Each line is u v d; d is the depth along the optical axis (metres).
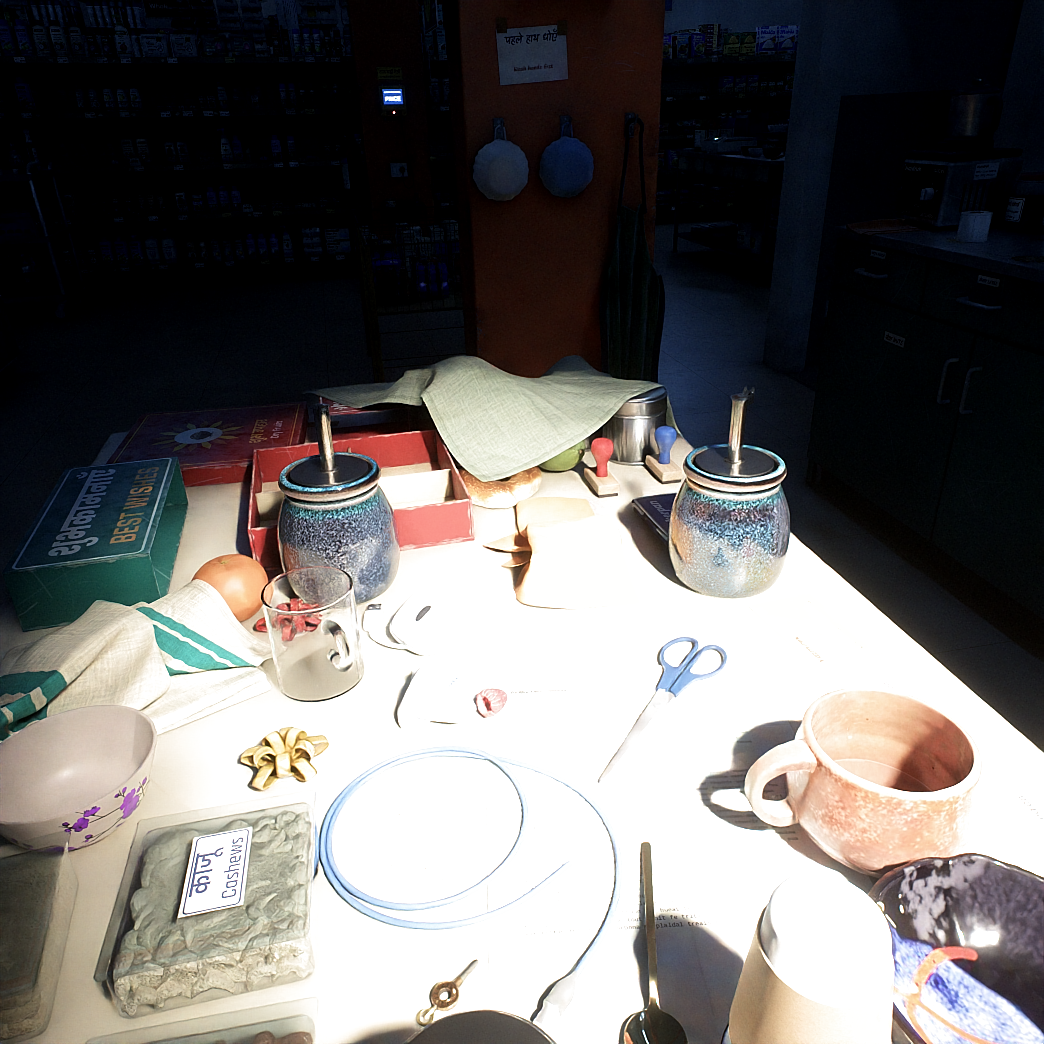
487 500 0.894
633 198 1.964
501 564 0.792
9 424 3.765
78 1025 0.407
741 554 0.693
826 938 0.314
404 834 0.502
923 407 2.288
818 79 3.575
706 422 3.547
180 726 0.597
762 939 0.330
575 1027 0.396
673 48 8.478
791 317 4.020
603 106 1.864
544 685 0.624
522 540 0.825
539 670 0.642
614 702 0.604
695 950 0.429
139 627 0.640
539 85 1.818
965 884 0.423
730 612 0.707
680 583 0.752
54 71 6.209
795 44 8.743
